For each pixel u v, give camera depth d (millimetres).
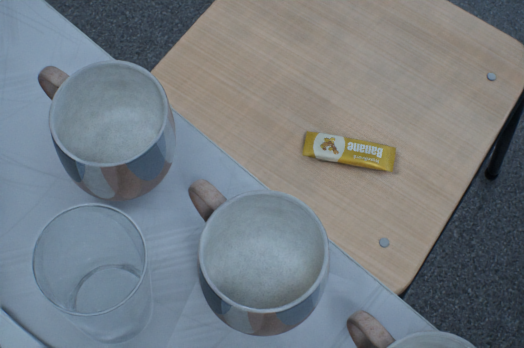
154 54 1618
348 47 1092
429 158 1030
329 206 1005
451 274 1448
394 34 1101
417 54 1089
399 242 987
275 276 665
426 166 1026
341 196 1010
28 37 760
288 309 581
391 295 667
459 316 1419
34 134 721
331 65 1081
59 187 702
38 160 711
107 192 659
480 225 1484
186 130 723
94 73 668
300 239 665
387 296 667
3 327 638
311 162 1027
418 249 984
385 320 659
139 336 653
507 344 1399
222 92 1064
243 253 673
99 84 685
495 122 1051
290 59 1084
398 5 1119
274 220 662
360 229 994
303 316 612
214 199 620
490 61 1086
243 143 1037
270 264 669
